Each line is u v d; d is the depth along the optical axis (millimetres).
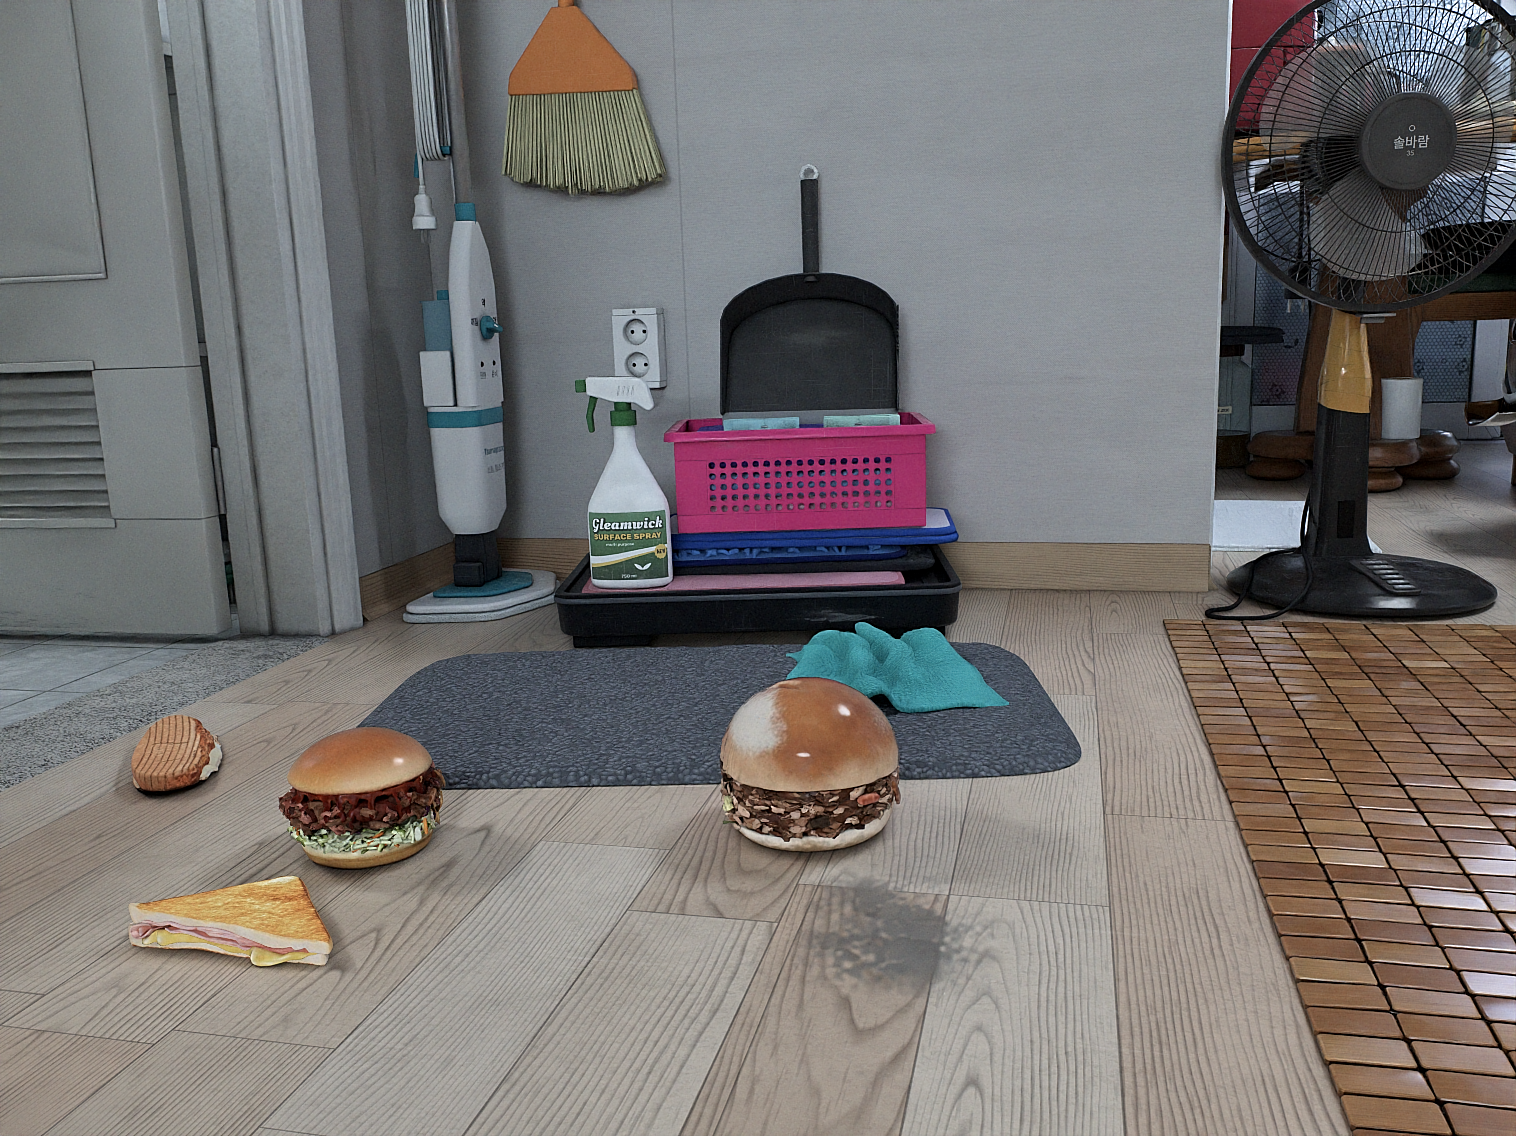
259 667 1596
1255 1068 701
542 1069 724
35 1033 780
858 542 1696
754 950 850
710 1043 744
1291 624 1613
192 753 1229
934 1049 729
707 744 1220
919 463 1669
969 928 870
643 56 1886
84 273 1662
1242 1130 649
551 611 1860
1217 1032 736
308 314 1688
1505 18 1624
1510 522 2285
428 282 2026
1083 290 1804
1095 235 1786
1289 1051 715
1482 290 2848
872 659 1385
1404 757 1142
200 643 1745
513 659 1554
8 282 1684
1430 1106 654
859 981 806
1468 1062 689
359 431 1834
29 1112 701
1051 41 1749
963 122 1798
